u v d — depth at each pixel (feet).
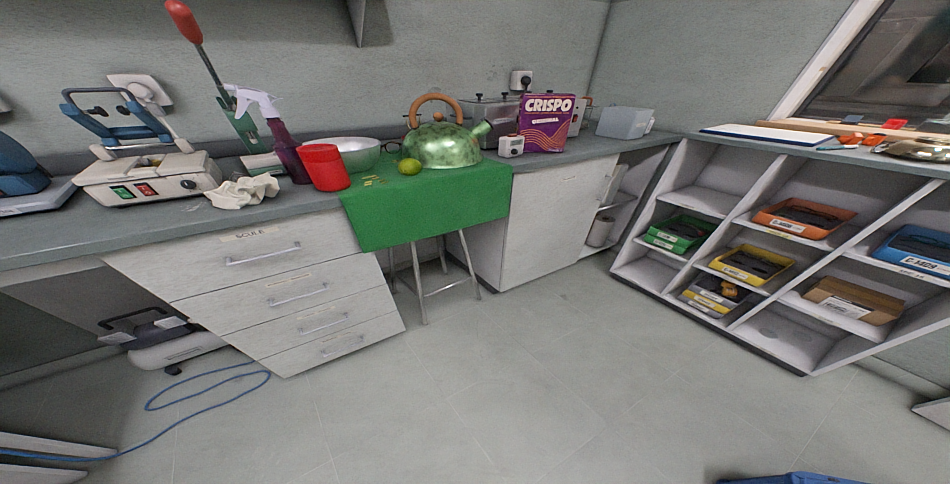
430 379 3.722
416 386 3.640
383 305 3.457
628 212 5.484
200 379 3.709
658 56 4.048
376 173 2.669
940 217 2.828
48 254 1.588
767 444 3.099
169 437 3.135
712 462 2.957
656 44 4.002
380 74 3.362
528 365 3.900
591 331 4.400
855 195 3.186
